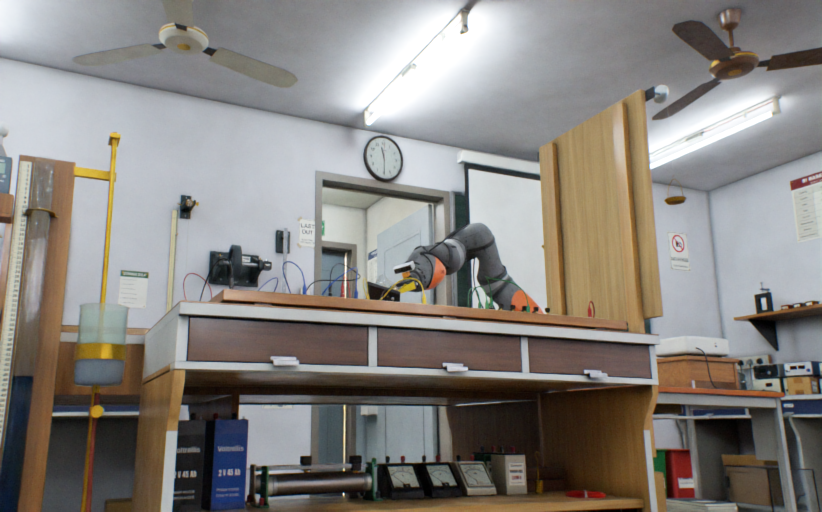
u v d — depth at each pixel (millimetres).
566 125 4983
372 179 4965
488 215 5171
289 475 1875
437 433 5219
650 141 5282
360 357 1668
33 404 1664
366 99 4561
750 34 3917
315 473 2011
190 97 4519
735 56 3573
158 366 1689
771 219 5830
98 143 4230
